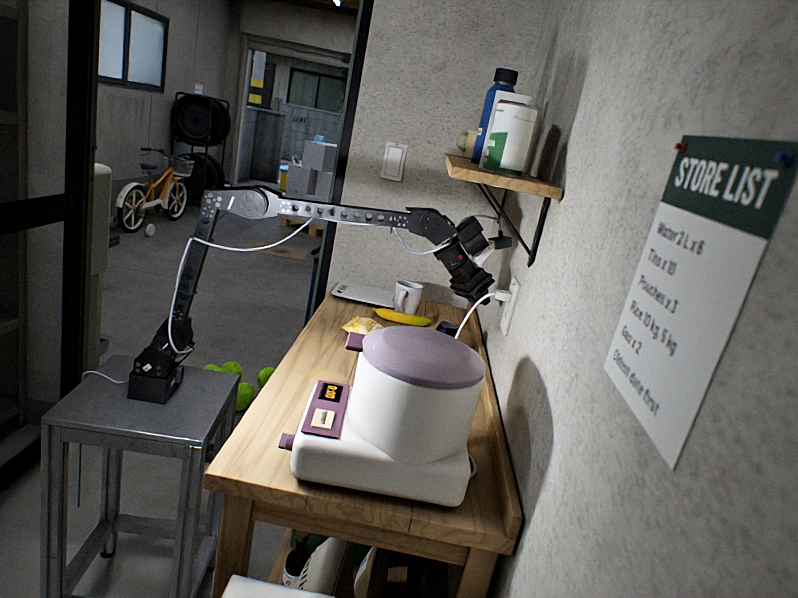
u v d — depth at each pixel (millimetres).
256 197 1142
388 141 1718
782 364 334
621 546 486
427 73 1662
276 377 1106
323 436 789
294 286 4383
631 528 475
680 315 465
